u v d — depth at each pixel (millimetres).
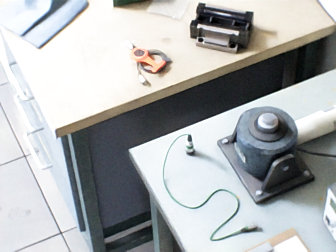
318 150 2153
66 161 2416
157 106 2409
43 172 3122
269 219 2043
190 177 2119
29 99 2461
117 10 2398
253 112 2063
